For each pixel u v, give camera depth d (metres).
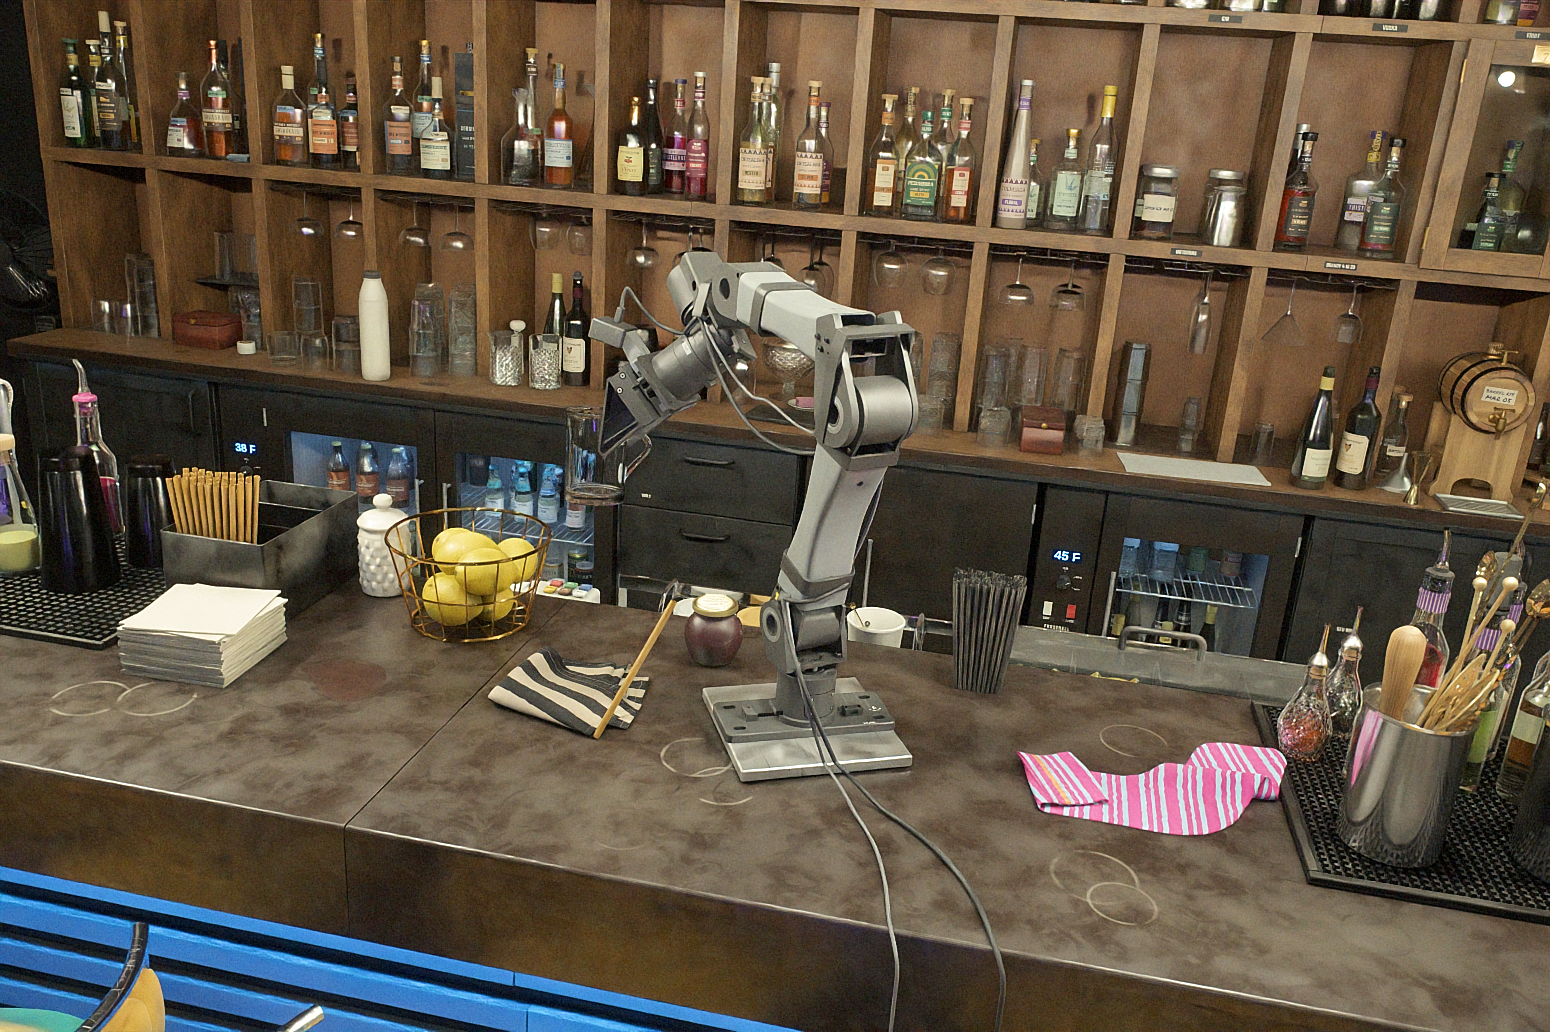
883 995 1.072
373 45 3.376
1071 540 3.163
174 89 3.621
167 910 1.458
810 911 1.068
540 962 1.140
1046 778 1.287
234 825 1.167
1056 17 2.973
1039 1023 1.048
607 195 3.332
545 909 1.120
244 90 3.569
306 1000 1.472
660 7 3.482
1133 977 1.017
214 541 1.483
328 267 3.910
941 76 3.383
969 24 3.329
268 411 3.524
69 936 1.505
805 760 1.277
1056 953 1.036
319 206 3.819
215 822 1.171
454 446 3.435
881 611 1.674
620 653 1.520
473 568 1.480
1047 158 3.390
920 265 3.549
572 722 1.328
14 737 1.249
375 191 3.481
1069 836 1.203
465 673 1.444
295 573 1.548
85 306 3.847
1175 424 3.535
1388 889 1.138
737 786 1.250
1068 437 3.343
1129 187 3.056
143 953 1.097
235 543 1.477
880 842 1.173
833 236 3.272
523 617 1.602
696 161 3.289
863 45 3.085
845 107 3.460
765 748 1.295
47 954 1.523
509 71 3.440
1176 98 3.278
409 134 3.450
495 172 3.434
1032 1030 1.052
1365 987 1.020
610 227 3.399
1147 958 1.037
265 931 1.436
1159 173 3.077
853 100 3.130
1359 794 1.180
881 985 1.070
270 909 1.190
